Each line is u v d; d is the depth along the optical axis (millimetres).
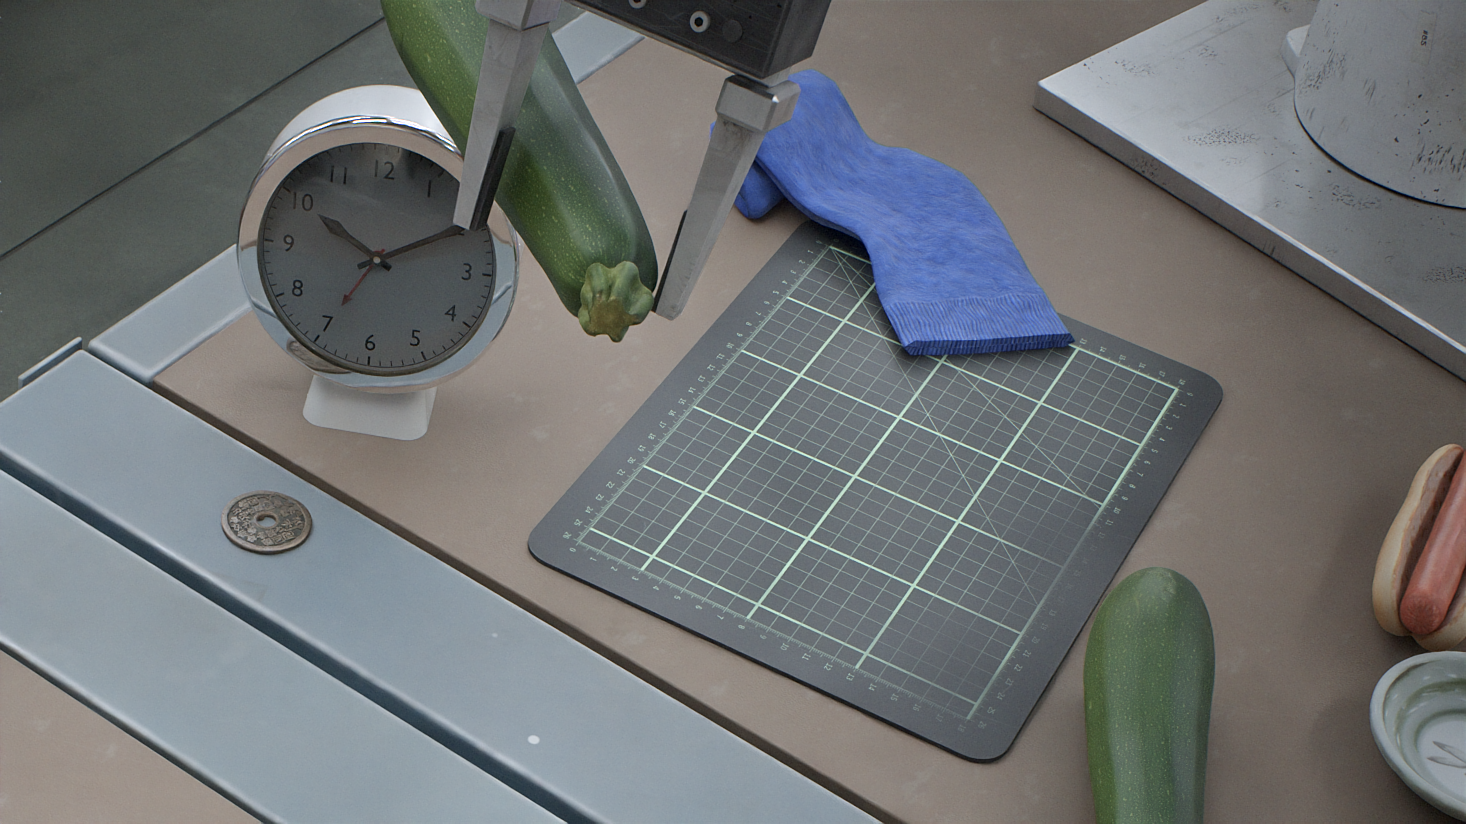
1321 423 1300
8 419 1230
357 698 1125
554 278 893
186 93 3088
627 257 879
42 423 1229
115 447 1222
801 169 1372
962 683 1153
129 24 3179
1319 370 1329
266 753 1100
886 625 1174
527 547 1195
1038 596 1195
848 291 1338
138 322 1285
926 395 1286
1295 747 1146
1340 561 1231
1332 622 1202
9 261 2850
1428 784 1101
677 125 1431
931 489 1239
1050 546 1218
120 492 1201
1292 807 1121
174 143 3019
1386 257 1372
